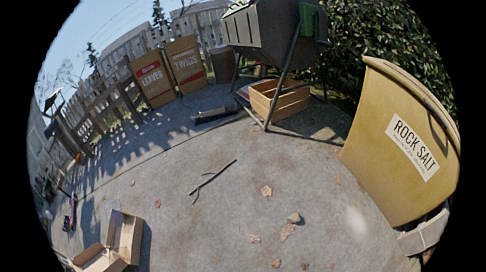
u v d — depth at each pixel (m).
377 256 0.250
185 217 0.597
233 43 0.834
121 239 0.475
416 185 0.182
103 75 1.035
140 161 0.930
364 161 0.483
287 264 0.393
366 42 0.464
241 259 0.439
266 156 0.788
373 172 0.437
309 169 0.681
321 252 0.391
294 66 0.729
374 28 0.350
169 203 0.659
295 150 0.783
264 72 1.493
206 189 0.698
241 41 0.718
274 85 1.105
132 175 0.838
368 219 0.407
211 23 1.475
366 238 0.348
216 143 0.924
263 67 1.471
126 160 0.974
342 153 0.629
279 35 0.556
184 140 1.004
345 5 0.412
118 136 1.350
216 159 0.830
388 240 0.270
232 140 0.920
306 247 0.426
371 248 0.299
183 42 1.180
